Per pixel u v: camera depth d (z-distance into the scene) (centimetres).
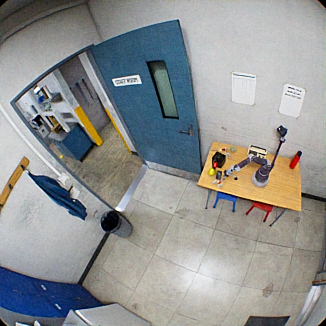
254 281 122.5
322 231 116.2
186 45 101.9
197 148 171.4
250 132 141.0
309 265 99.2
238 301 112.8
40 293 75.0
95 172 298.0
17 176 86.1
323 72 51.9
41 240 110.4
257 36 68.5
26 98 348.7
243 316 96.2
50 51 82.3
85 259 169.1
